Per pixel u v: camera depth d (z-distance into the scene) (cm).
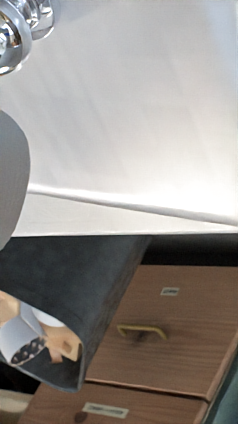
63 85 16.9
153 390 169.8
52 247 147.8
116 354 181.8
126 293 194.3
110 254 149.4
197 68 14.9
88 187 19.2
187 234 199.1
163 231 28.0
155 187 18.1
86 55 15.9
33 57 16.7
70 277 144.9
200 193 17.5
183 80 15.2
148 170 17.7
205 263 198.3
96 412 172.8
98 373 180.6
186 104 15.7
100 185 19.0
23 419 183.2
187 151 16.7
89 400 176.4
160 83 15.6
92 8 15.0
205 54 14.5
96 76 16.3
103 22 15.1
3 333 151.3
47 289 143.3
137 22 14.7
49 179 19.8
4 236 9.5
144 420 164.4
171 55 14.9
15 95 17.9
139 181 18.2
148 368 173.7
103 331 160.3
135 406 168.3
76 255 147.4
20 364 165.5
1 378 242.0
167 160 17.2
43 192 20.5
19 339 150.0
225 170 16.6
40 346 156.6
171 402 163.9
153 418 163.6
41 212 30.7
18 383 221.3
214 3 13.6
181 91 15.5
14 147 9.1
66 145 18.4
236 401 163.1
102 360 182.8
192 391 163.0
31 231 32.1
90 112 17.2
